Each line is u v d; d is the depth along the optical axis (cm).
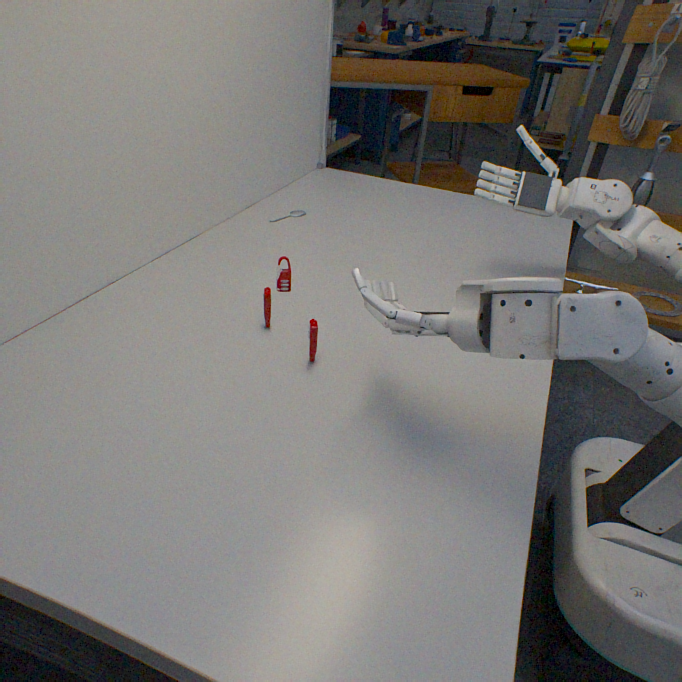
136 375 85.0
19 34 79.7
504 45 657.6
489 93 263.5
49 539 60.1
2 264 85.4
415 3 666.8
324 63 170.1
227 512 64.6
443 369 92.5
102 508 63.9
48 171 88.5
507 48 708.8
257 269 119.1
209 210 133.7
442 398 85.8
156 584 56.5
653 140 188.5
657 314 196.4
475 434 79.3
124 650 57.1
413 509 67.0
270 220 141.5
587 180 107.1
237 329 98.2
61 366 85.5
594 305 59.0
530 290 59.9
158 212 116.2
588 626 105.6
